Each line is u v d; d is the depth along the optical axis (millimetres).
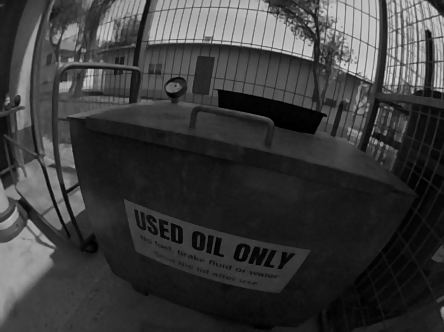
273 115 533
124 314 508
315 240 317
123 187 362
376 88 608
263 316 487
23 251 462
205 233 359
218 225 344
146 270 491
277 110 522
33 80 982
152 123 308
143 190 350
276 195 295
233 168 292
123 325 456
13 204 568
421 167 371
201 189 319
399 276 375
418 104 346
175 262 427
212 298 479
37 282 383
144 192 352
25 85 917
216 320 602
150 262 461
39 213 610
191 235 370
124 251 477
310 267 349
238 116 293
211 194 319
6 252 349
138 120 317
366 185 246
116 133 301
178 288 494
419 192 372
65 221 662
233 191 308
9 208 518
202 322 582
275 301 430
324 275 354
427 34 354
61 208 725
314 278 363
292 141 362
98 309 472
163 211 360
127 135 297
